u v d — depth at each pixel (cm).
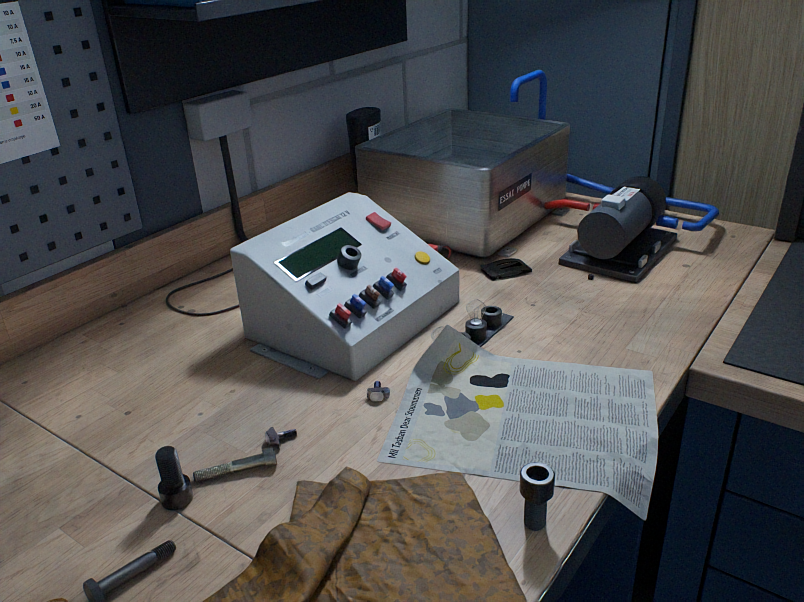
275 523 66.3
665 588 106.0
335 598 58.2
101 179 97.7
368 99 142.5
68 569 62.6
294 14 119.2
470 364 87.4
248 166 121.4
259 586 59.6
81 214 96.6
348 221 99.2
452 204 112.1
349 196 104.5
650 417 77.5
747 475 90.3
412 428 77.5
